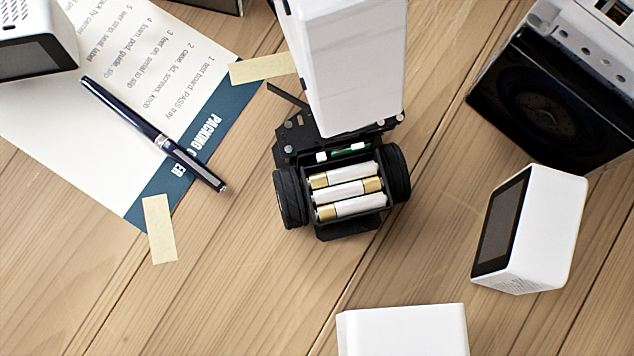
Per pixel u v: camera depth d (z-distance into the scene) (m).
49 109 0.520
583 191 0.410
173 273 0.494
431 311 0.397
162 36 0.530
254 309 0.488
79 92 0.522
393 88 0.282
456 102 0.516
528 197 0.409
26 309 0.490
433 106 0.516
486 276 0.444
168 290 0.492
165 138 0.501
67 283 0.494
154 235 0.499
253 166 0.509
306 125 0.475
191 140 0.513
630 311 0.484
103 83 0.523
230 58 0.526
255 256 0.496
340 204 0.450
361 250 0.495
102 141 0.514
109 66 0.526
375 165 0.454
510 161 0.507
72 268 0.496
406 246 0.495
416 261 0.493
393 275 0.491
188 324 0.487
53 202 0.506
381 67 0.265
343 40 0.242
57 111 0.519
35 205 0.505
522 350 0.480
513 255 0.403
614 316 0.483
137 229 0.501
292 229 0.499
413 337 0.394
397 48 0.256
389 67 0.267
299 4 0.226
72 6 0.536
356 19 0.233
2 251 0.499
